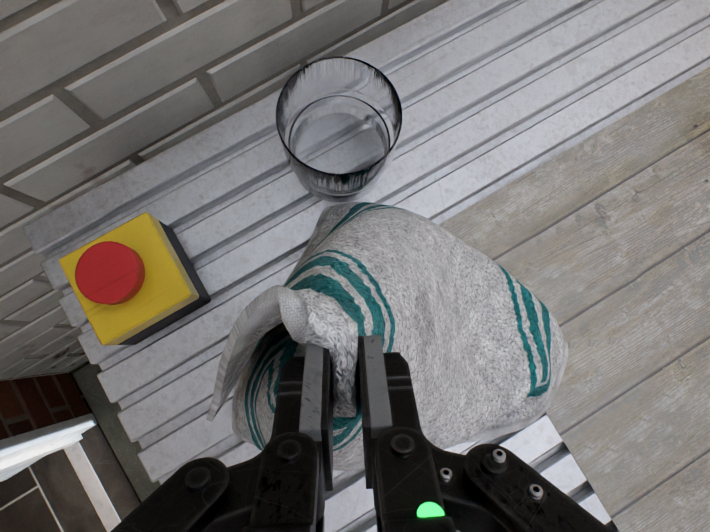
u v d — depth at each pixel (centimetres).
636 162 40.7
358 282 18.9
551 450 38.3
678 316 38.9
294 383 13.1
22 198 50.4
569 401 37.7
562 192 40.2
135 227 33.5
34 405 103.3
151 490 119.7
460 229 39.5
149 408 36.9
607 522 36.5
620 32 42.7
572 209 40.0
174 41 42.4
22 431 95.5
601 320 38.7
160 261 33.2
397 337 18.9
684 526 36.5
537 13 42.7
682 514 36.6
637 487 36.8
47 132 43.6
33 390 105.8
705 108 41.6
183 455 36.4
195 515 9.2
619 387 37.9
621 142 41.0
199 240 38.9
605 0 43.0
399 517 9.0
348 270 19.5
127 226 33.5
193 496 9.6
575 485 36.8
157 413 36.9
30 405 102.1
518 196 40.0
